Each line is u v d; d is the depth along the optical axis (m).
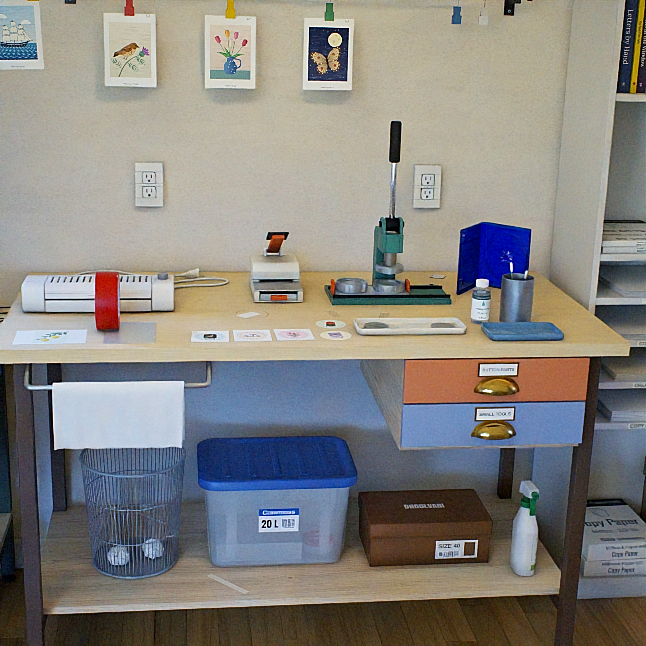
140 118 2.904
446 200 3.065
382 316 2.643
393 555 2.832
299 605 3.050
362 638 2.900
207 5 2.846
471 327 2.573
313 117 2.958
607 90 2.712
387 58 2.938
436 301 2.757
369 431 3.229
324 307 2.707
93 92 2.871
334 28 2.822
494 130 3.027
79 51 2.839
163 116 2.910
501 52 2.970
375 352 2.418
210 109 2.919
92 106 2.881
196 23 2.855
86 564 2.806
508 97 3.006
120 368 3.085
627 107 3.036
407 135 3.002
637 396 3.070
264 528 2.781
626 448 3.326
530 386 2.485
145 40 2.774
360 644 2.872
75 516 3.062
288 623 2.960
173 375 3.110
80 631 2.896
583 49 2.871
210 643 2.858
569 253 2.986
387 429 3.234
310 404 3.183
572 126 2.956
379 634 2.920
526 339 2.474
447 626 2.967
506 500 3.236
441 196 3.060
